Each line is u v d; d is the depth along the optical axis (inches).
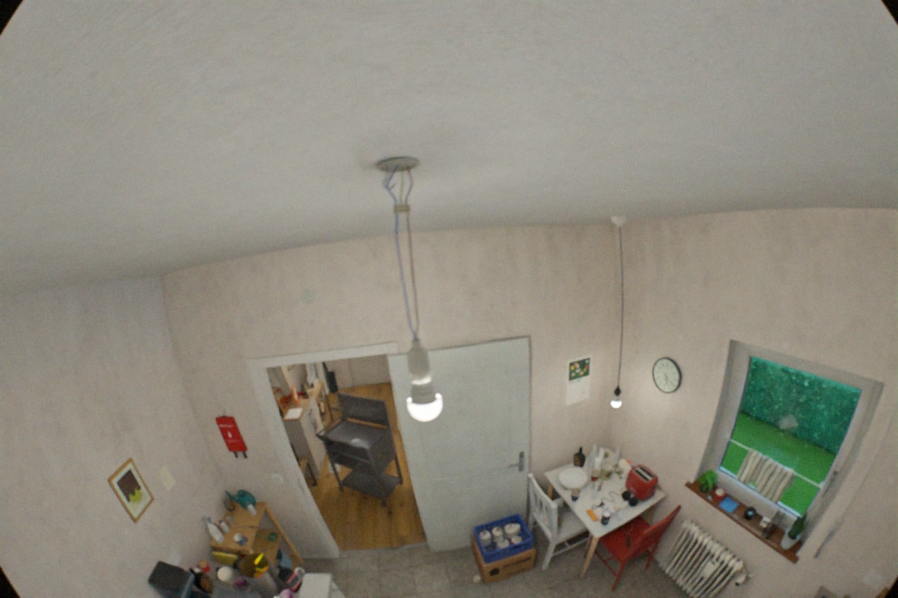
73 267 15.20
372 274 67.89
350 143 13.42
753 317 39.03
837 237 18.03
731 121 8.72
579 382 85.42
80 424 19.77
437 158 17.90
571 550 72.77
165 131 6.39
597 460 78.58
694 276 54.32
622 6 4.17
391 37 6.00
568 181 26.17
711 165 16.41
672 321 62.64
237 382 62.84
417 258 69.78
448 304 72.92
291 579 37.23
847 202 12.71
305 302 64.89
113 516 18.66
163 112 5.34
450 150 16.60
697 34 4.15
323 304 66.12
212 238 29.38
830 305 20.90
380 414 114.30
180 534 35.16
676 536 48.13
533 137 14.94
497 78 8.77
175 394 53.95
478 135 14.48
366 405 116.08
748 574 21.93
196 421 60.38
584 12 4.79
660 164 18.44
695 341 55.38
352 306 67.77
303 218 31.04
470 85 9.24
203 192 14.09
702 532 41.55
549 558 66.27
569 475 79.25
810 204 20.45
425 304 71.64
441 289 72.04
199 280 57.41
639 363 75.87
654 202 37.61
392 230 58.32
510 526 75.26
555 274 78.58
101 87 2.41
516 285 76.33
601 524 57.49
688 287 56.53
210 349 60.08
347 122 11.02
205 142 8.62
